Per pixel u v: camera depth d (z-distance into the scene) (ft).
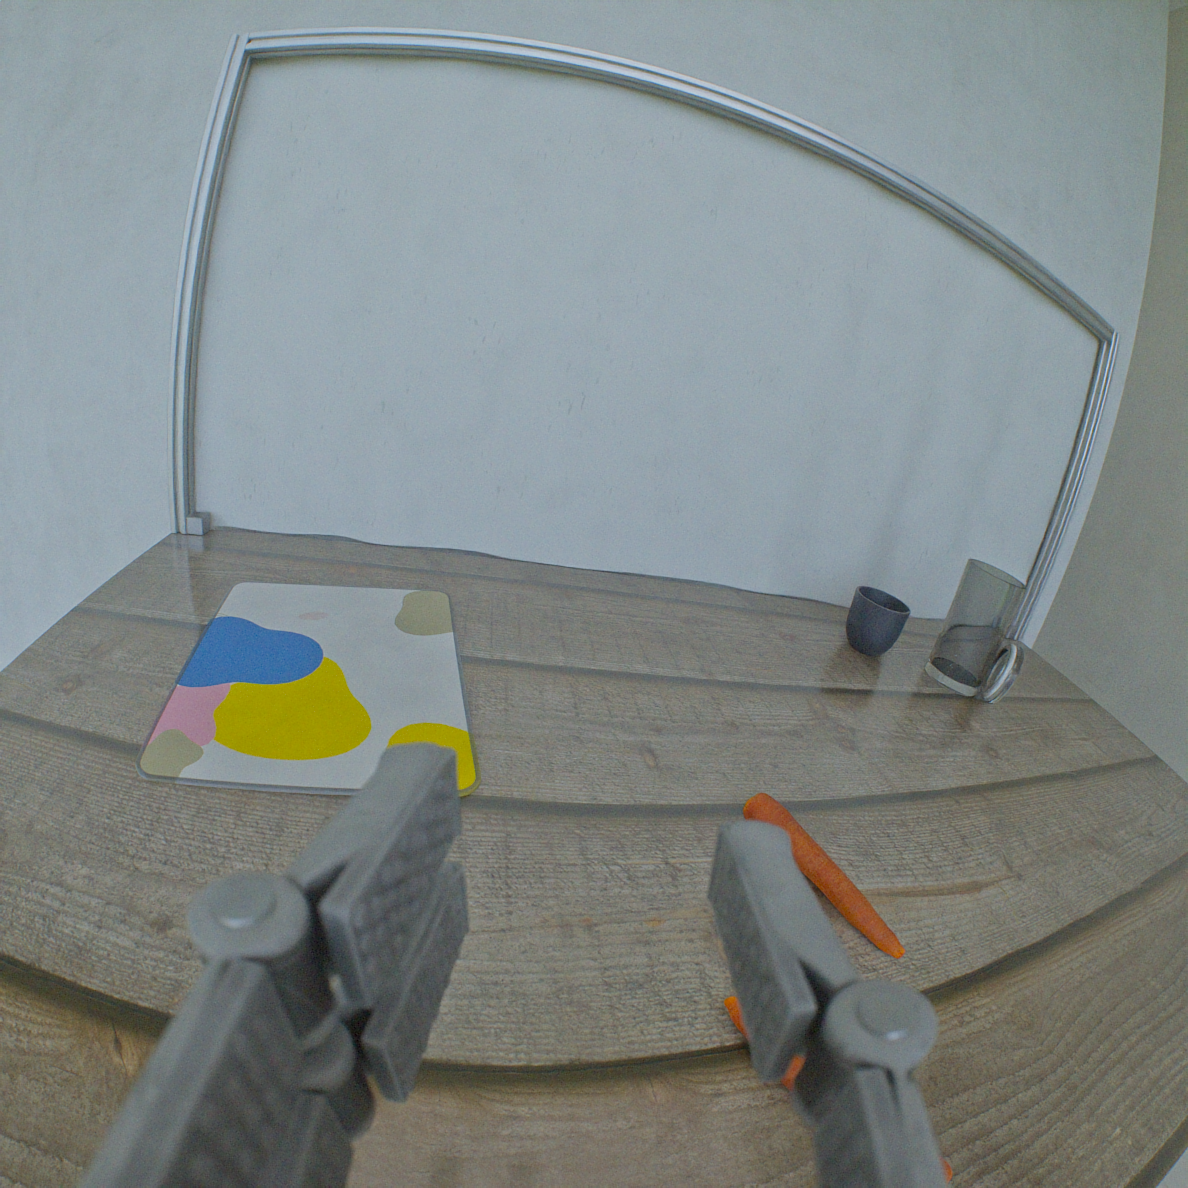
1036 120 1.823
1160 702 2.469
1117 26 1.321
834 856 1.272
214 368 1.994
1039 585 3.137
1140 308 2.457
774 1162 0.570
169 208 1.675
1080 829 1.449
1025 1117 0.574
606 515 2.613
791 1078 0.684
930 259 2.181
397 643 1.766
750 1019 0.217
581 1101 0.659
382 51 1.391
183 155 1.557
